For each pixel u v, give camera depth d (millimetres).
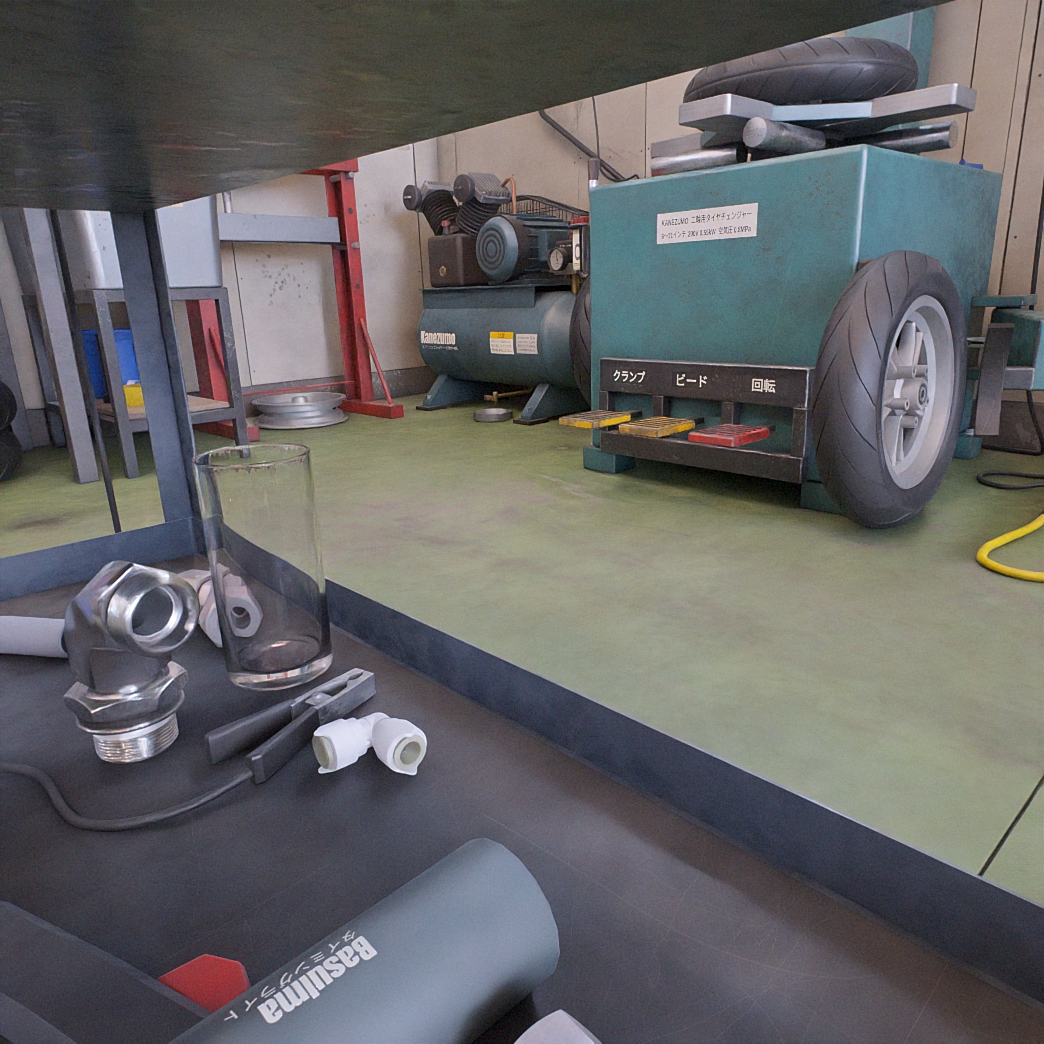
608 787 391
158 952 302
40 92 290
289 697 489
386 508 1424
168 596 403
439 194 2530
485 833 361
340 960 232
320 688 467
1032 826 553
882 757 637
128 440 1716
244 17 219
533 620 921
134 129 356
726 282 1335
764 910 311
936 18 1664
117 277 1641
